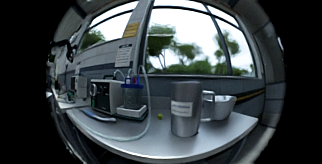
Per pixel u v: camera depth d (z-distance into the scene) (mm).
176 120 195
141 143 141
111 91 290
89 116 187
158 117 324
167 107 505
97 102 275
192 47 9722
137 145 130
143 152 108
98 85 286
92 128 125
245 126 119
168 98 512
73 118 96
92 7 653
